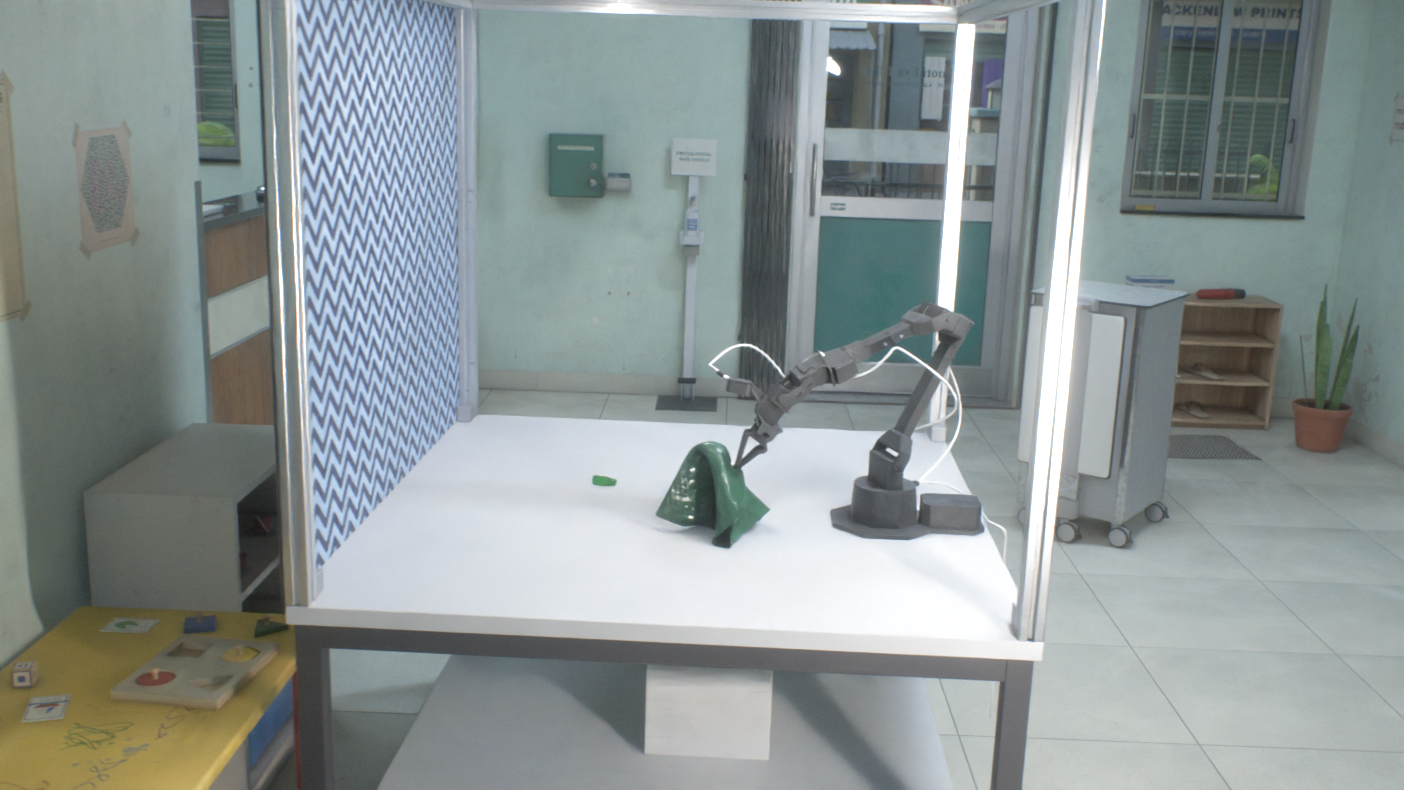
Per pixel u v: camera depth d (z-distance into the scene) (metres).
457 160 3.272
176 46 3.090
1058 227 1.994
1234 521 5.145
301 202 2.071
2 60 2.359
